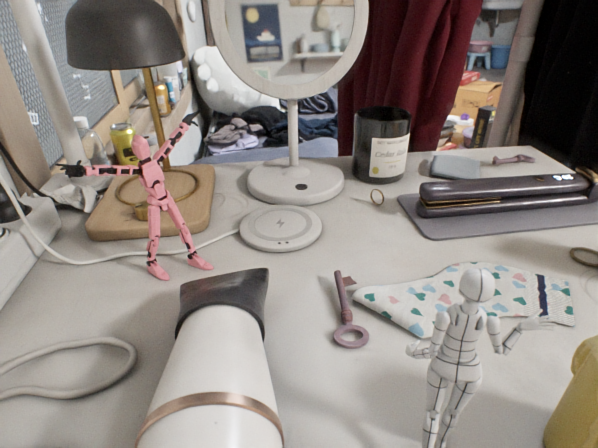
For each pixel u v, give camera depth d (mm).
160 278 378
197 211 458
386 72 620
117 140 1034
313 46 460
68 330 326
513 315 332
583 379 206
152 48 386
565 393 226
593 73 619
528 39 698
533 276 374
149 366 295
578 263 394
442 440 239
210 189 507
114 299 357
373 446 243
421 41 508
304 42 457
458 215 463
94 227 430
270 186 512
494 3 4439
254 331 257
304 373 288
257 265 397
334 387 278
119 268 395
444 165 573
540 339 313
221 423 180
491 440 245
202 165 570
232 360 217
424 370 289
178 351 231
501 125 785
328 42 461
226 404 189
